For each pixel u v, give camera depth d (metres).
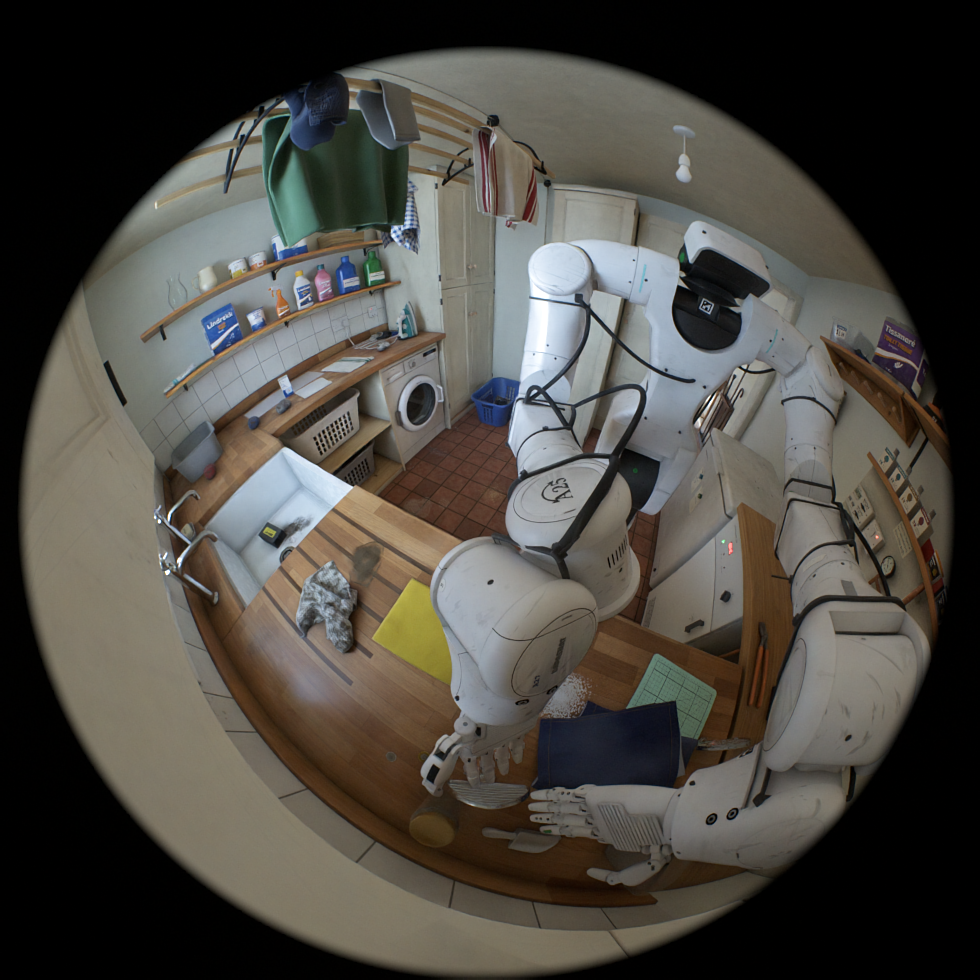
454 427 2.441
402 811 0.264
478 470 2.088
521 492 0.181
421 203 0.901
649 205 0.747
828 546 0.095
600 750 0.336
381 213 0.333
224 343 0.742
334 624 0.463
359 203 0.284
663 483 0.498
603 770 0.303
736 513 0.803
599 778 0.291
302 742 0.323
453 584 0.161
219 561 0.599
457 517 1.810
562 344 0.345
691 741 0.305
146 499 0.069
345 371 1.304
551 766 0.325
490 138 0.194
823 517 0.128
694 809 0.055
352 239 0.948
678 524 1.356
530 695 0.125
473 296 1.734
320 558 0.590
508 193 0.378
